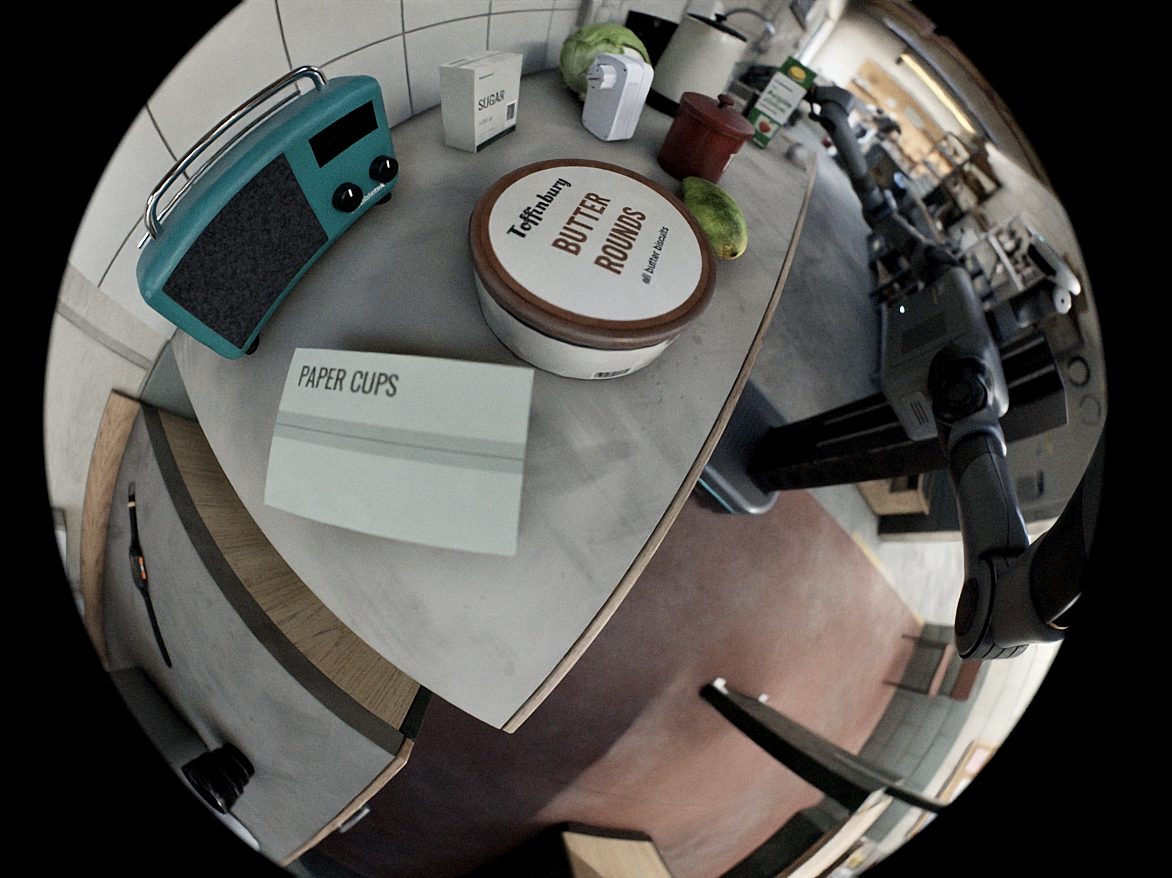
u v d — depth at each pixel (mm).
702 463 260
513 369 175
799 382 1456
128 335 102
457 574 207
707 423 269
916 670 1098
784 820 752
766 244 353
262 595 199
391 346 235
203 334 132
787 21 668
